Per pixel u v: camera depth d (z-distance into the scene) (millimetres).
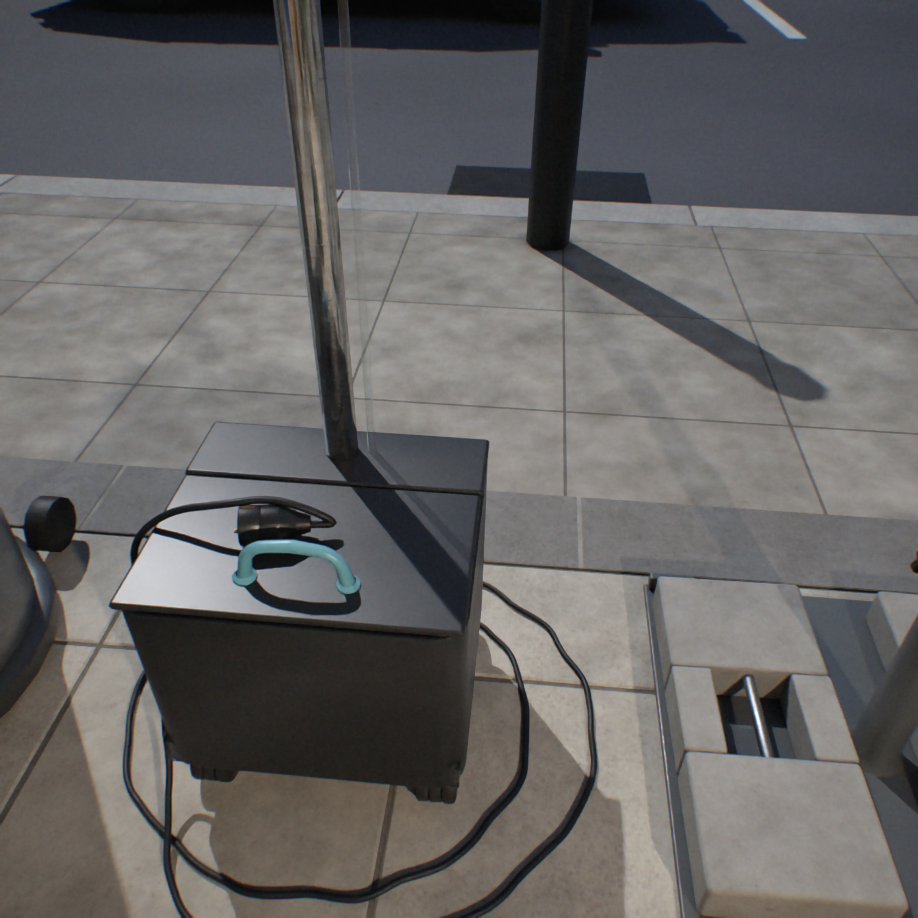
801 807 784
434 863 799
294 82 592
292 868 794
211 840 815
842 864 741
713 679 932
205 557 701
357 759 762
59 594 1077
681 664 922
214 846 810
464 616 652
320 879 785
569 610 1066
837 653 1005
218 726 749
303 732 742
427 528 735
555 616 1058
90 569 1114
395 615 651
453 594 670
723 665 920
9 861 795
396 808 844
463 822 833
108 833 819
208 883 781
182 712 740
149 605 657
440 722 714
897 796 854
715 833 763
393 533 729
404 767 763
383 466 805
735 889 722
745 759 825
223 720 742
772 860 743
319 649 663
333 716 722
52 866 792
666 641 955
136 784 862
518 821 835
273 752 768
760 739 855
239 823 829
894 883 728
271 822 830
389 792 861
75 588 1086
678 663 922
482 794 858
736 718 928
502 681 978
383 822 835
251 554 658
